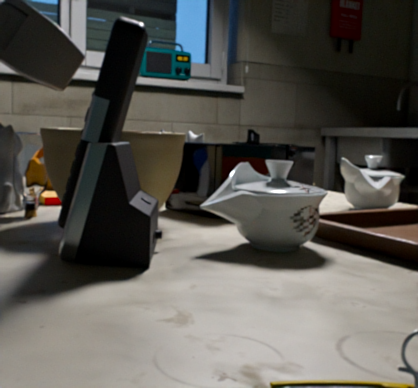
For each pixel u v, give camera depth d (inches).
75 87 84.36
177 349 10.22
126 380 8.86
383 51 113.10
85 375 8.99
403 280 16.02
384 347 10.71
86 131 16.85
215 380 8.98
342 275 16.34
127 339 10.63
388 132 89.71
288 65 102.42
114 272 15.68
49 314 11.90
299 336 11.14
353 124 111.41
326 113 107.85
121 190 15.98
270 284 15.03
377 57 112.51
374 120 113.98
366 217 25.03
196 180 30.72
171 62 90.93
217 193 19.65
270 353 10.20
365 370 9.60
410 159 96.48
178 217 26.63
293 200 18.37
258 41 98.81
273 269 16.76
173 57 91.09
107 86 16.74
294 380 8.25
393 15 113.33
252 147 27.56
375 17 111.11
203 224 24.80
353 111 111.04
